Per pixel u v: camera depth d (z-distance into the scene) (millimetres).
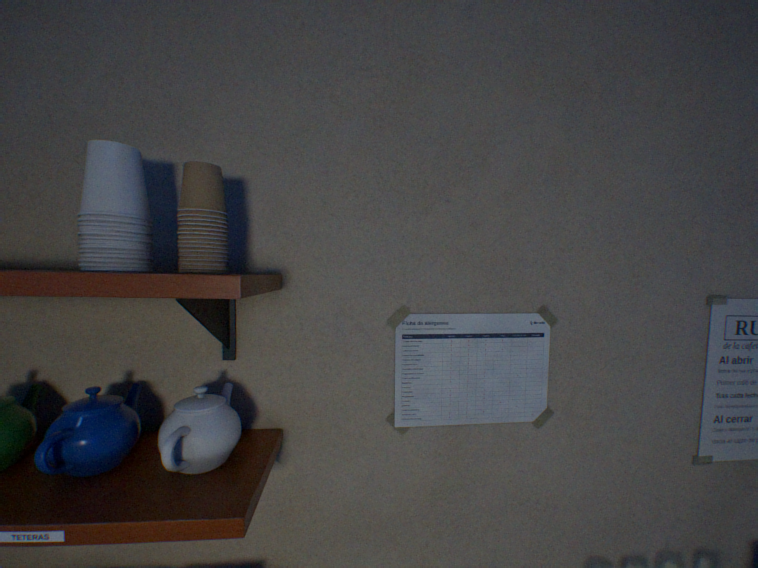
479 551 686
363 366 636
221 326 563
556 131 640
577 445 690
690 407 709
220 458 482
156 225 585
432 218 629
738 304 700
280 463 634
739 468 731
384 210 620
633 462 705
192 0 565
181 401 492
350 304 626
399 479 659
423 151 619
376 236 622
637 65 646
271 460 538
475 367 655
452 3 606
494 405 665
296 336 621
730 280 697
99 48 557
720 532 739
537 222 649
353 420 642
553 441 684
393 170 616
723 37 659
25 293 357
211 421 474
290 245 609
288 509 642
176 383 606
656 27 645
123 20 557
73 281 360
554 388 676
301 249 611
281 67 586
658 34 646
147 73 566
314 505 646
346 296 624
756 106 676
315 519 648
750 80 671
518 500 686
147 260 464
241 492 441
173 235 588
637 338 686
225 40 574
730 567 748
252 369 617
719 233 687
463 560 684
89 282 362
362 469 650
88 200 420
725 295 699
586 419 688
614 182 658
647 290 681
